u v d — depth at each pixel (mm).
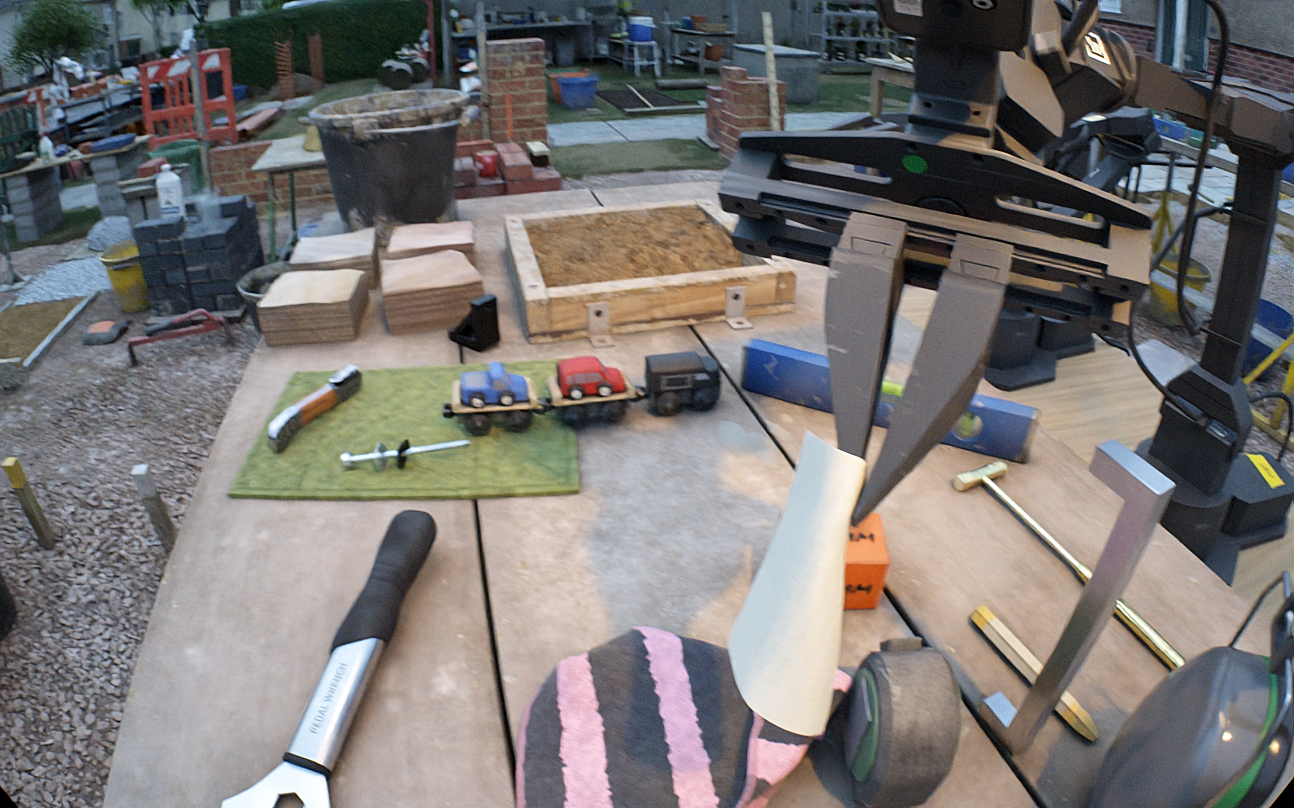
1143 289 184
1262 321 2051
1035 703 247
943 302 194
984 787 244
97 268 3115
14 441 1647
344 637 318
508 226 874
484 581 418
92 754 789
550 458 510
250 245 2759
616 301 693
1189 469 509
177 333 2246
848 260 208
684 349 675
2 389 1925
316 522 435
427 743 285
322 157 2380
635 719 285
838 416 198
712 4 12538
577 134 5844
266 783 238
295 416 513
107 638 1057
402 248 811
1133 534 203
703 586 395
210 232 2455
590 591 392
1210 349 484
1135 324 2426
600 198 1154
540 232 893
